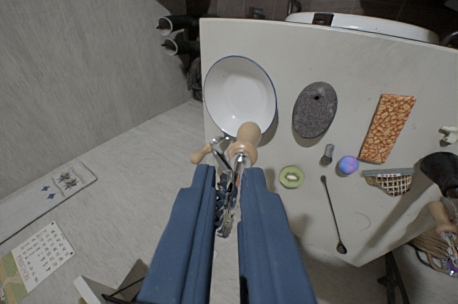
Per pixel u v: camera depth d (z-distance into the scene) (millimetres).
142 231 614
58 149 813
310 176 383
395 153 257
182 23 982
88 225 612
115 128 1059
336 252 476
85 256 526
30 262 487
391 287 449
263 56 294
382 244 367
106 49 829
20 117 635
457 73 168
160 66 1163
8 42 520
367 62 217
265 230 55
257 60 304
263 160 437
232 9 972
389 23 289
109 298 338
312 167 367
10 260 482
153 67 1119
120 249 557
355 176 320
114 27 814
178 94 1428
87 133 916
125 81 993
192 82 1229
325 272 526
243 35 291
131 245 571
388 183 278
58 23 622
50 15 589
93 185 765
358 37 207
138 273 505
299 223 496
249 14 309
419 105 207
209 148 400
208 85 352
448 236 207
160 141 1060
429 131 215
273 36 266
